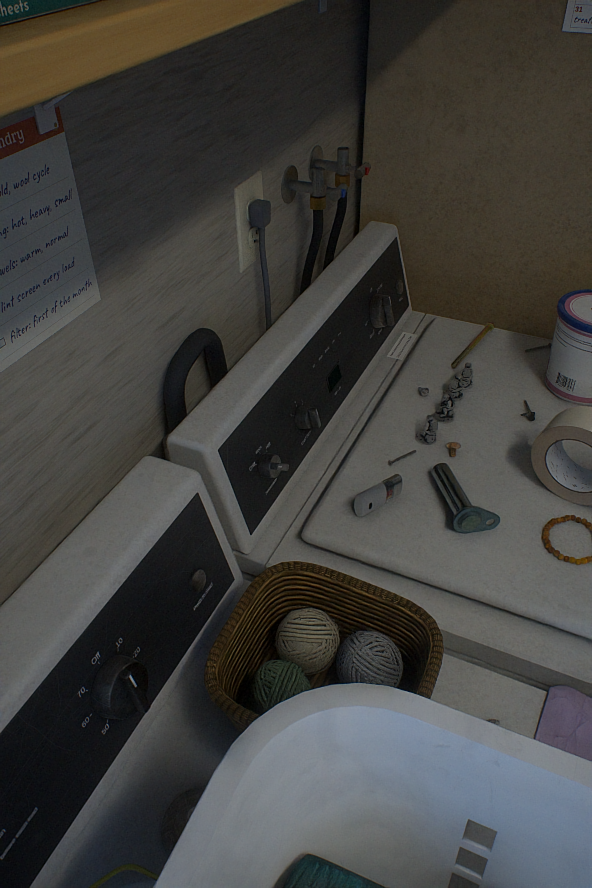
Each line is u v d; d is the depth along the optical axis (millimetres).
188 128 820
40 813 604
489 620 819
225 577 826
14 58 241
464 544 873
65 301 704
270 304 1086
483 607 833
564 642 796
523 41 1092
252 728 470
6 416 674
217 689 660
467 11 1100
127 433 870
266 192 1038
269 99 974
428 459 994
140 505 735
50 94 259
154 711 730
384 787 516
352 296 1121
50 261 671
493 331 1253
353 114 1263
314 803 513
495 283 1339
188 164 839
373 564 871
